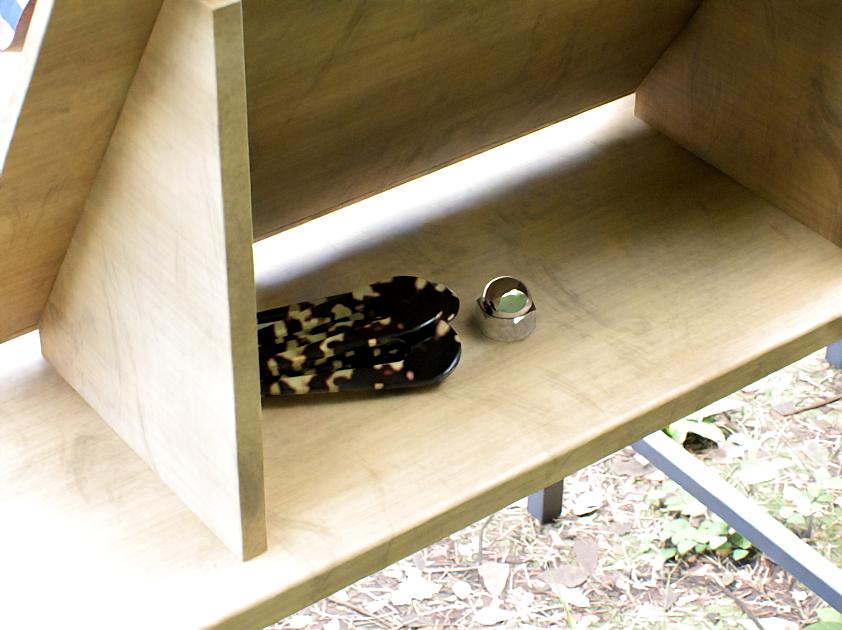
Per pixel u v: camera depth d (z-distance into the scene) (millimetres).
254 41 776
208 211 733
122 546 826
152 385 830
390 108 915
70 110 744
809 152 987
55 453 871
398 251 989
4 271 842
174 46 710
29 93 715
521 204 1021
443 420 890
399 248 991
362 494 852
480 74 938
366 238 997
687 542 1941
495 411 895
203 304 764
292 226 983
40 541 828
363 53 843
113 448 874
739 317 950
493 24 892
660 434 1802
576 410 896
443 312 913
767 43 985
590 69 1015
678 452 1784
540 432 884
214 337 766
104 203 806
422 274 974
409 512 844
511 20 900
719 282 971
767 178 1018
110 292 832
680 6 1004
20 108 722
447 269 978
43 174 780
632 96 1104
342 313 910
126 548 825
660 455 1785
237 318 753
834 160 975
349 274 974
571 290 965
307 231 1001
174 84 720
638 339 936
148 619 795
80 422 887
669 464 1779
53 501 847
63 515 840
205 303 762
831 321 953
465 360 923
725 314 952
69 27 688
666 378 914
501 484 862
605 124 1081
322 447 875
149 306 805
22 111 724
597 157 1056
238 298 749
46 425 885
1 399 899
